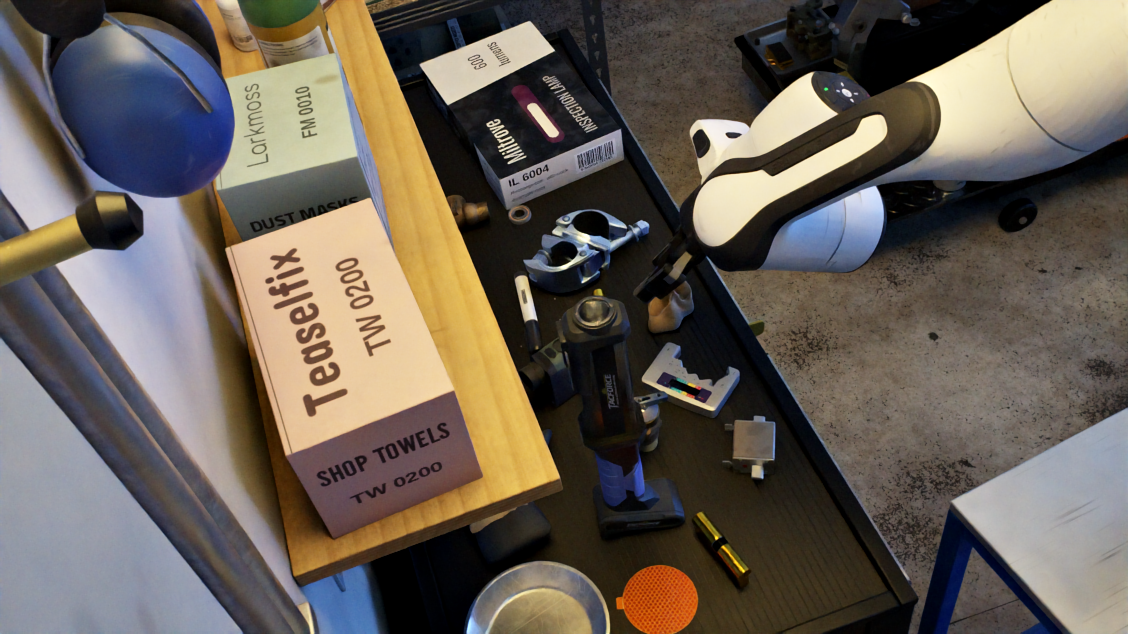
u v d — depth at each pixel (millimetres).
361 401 744
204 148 580
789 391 1283
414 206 1021
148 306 652
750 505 1205
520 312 1422
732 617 1127
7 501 285
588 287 1434
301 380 762
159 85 551
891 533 2106
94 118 551
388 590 1356
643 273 1438
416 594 1709
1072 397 2248
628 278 1436
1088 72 760
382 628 1184
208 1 1275
